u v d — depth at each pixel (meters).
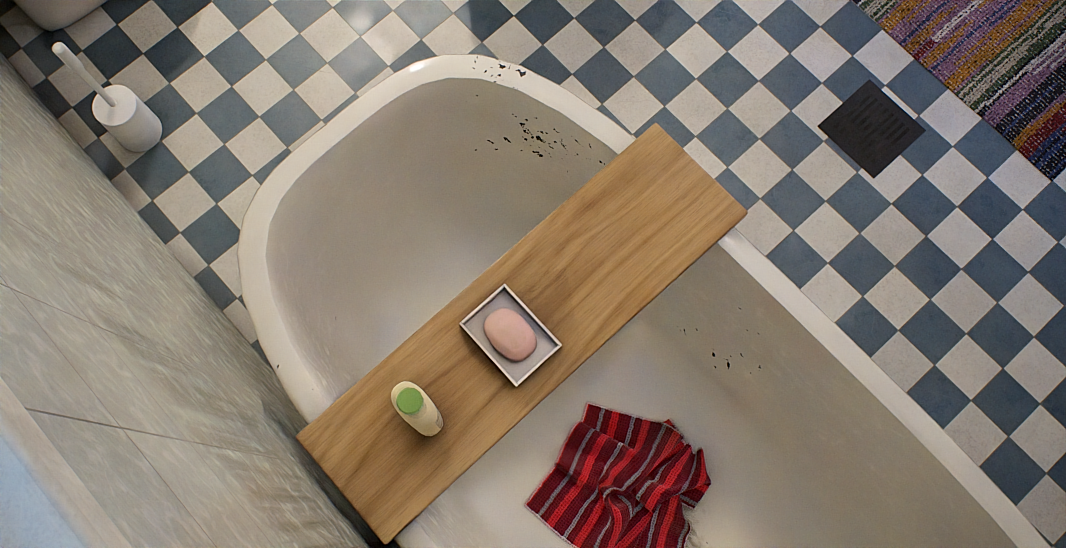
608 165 1.380
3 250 0.797
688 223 1.356
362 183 1.546
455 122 1.556
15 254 0.822
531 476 1.699
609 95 2.066
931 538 1.467
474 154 1.658
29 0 1.979
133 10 2.124
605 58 2.088
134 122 1.931
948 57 2.078
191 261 1.977
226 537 0.718
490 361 1.307
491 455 1.708
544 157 1.586
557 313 1.324
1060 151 2.022
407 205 1.694
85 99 2.071
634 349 1.754
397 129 1.494
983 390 1.899
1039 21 2.098
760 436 1.700
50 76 2.085
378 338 1.748
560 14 2.116
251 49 2.098
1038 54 2.078
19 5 2.007
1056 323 1.932
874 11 2.107
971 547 1.372
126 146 2.015
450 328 1.320
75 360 0.731
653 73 2.078
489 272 1.340
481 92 1.468
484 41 2.101
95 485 0.563
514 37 2.103
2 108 1.441
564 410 1.729
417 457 1.275
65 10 2.062
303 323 1.466
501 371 1.297
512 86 1.436
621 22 2.110
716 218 1.358
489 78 1.439
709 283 1.493
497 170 1.699
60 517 0.392
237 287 1.963
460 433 1.283
